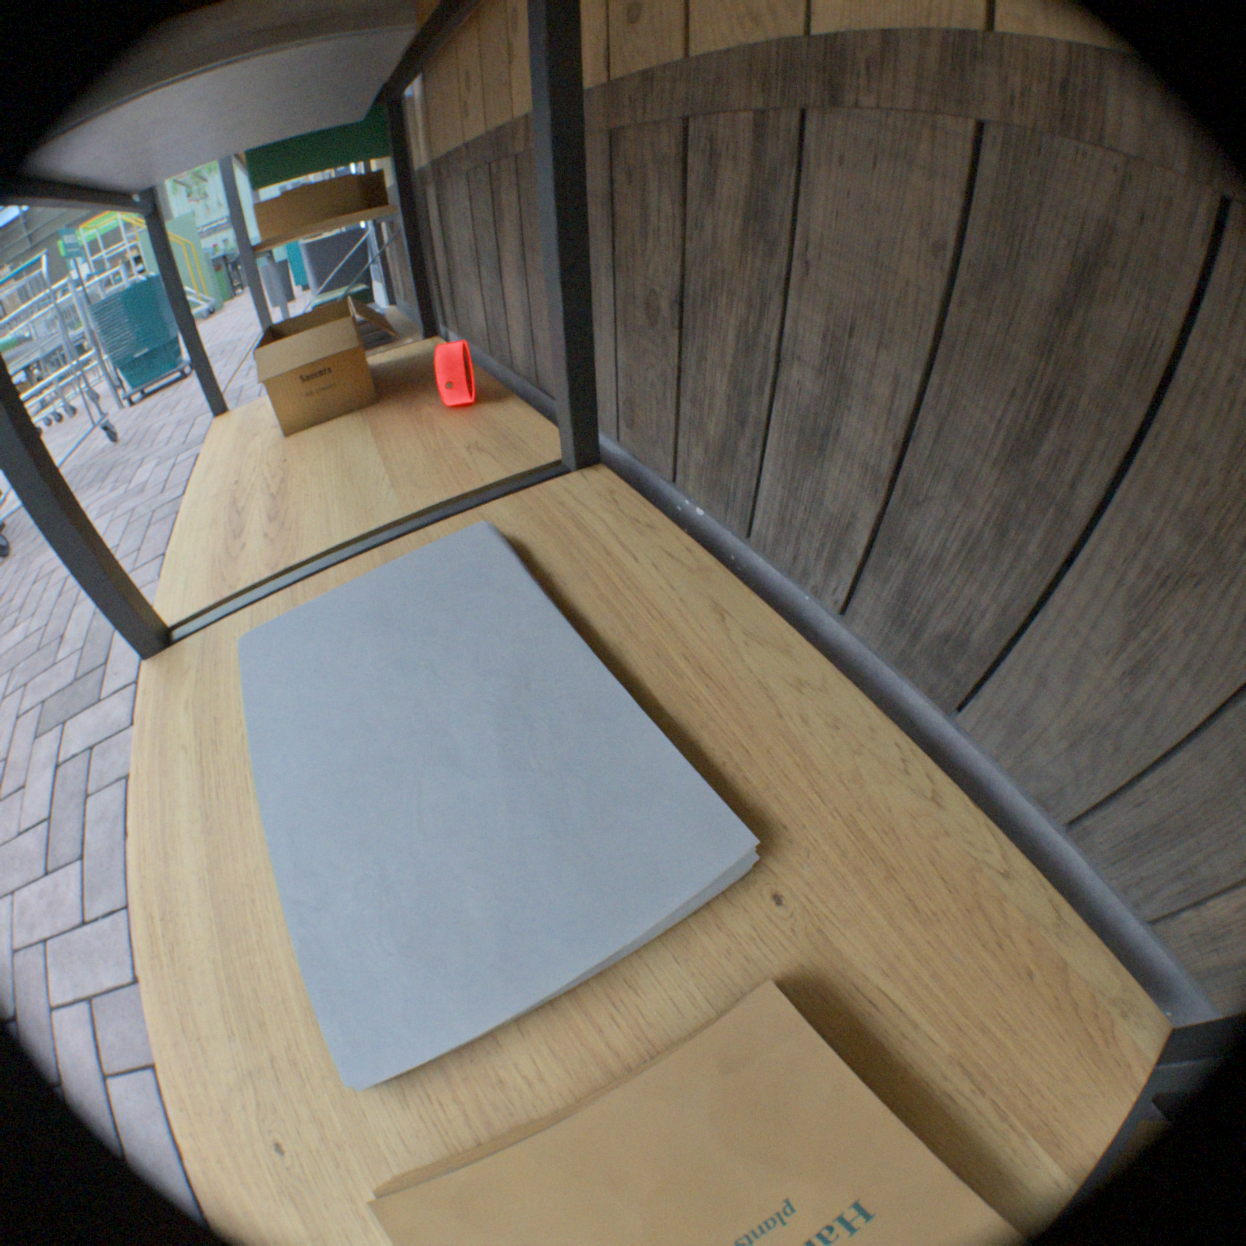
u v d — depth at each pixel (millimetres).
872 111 200
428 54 470
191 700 374
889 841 295
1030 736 305
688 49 269
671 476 620
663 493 653
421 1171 140
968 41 122
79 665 611
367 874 262
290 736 329
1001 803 345
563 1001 234
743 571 570
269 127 458
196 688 384
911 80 165
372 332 1246
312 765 313
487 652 389
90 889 350
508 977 225
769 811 318
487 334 1001
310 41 239
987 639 318
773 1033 192
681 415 548
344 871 261
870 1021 213
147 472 1179
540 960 233
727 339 430
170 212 5915
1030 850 324
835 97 210
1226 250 84
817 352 351
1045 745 294
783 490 458
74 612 715
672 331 489
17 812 386
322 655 386
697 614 448
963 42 124
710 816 295
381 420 778
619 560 500
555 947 239
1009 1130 139
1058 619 260
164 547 858
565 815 296
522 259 706
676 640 427
